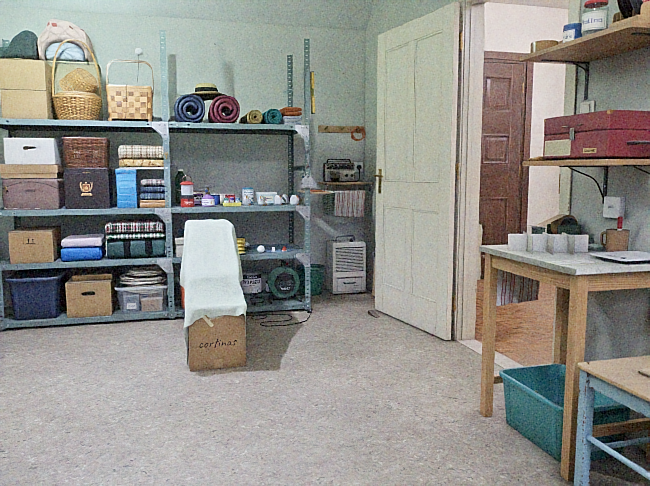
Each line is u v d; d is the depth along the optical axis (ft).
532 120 17.952
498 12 17.224
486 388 7.933
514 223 18.201
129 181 12.757
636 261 6.270
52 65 12.311
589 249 7.366
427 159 11.835
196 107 12.964
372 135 15.919
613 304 7.436
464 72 10.944
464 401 8.535
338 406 8.358
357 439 7.328
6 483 6.302
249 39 15.376
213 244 11.249
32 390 8.982
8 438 7.366
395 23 14.095
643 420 6.566
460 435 7.436
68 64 13.132
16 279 12.316
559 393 8.029
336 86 16.158
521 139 17.924
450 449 7.062
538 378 7.978
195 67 15.090
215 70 15.233
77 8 14.135
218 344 9.904
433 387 9.089
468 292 11.513
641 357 6.009
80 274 13.032
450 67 10.951
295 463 6.727
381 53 13.273
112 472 6.530
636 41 6.492
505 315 13.624
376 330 12.351
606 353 7.584
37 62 11.980
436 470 6.566
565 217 7.870
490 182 17.807
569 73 8.047
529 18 17.521
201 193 14.447
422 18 11.714
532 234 7.247
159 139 15.055
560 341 8.176
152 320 13.200
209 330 9.835
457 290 11.470
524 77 17.705
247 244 15.086
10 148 12.073
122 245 12.883
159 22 14.729
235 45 15.297
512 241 7.295
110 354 10.747
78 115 12.373
